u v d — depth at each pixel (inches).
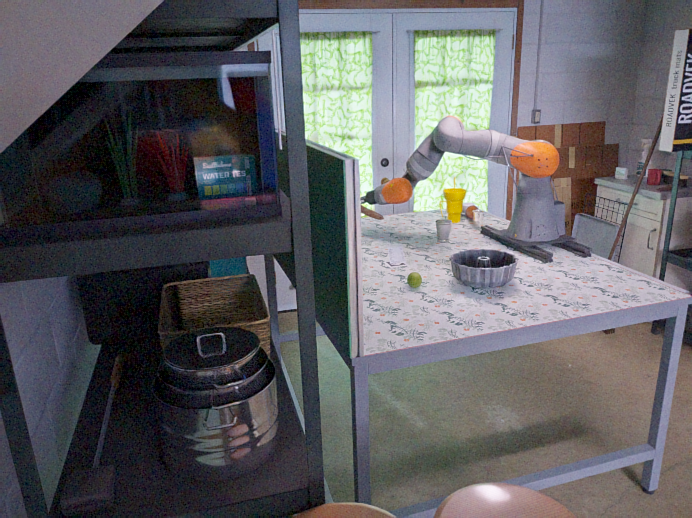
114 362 76.30
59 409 68.24
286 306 167.17
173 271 79.41
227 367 51.30
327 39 147.36
